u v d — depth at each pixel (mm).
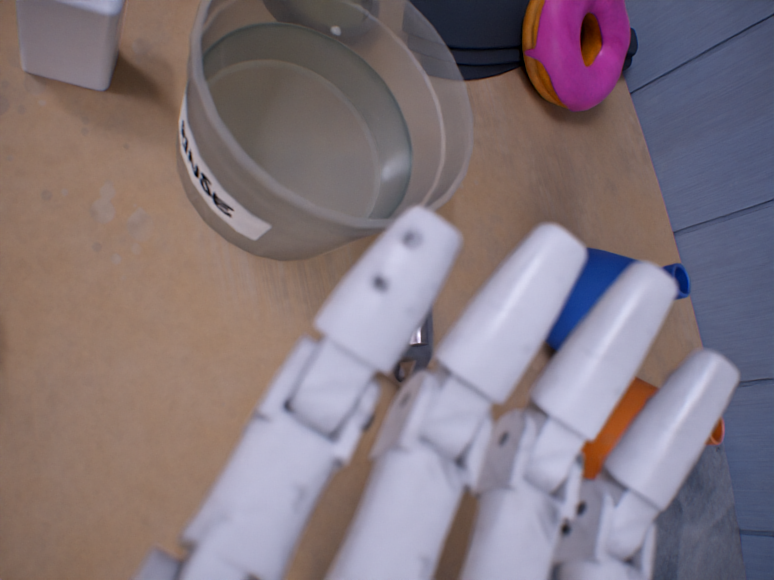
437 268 74
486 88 340
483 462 91
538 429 87
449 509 73
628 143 429
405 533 68
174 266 207
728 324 406
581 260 82
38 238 181
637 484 85
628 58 432
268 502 62
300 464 66
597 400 85
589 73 348
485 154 324
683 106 417
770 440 381
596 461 263
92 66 188
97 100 203
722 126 391
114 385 185
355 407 74
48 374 174
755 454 392
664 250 421
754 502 394
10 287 172
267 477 63
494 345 80
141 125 212
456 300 284
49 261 182
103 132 202
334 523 219
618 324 86
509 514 78
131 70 214
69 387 177
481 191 314
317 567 210
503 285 81
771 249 371
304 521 65
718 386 86
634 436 90
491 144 329
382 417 243
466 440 81
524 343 81
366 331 73
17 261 175
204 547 55
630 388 267
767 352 380
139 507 180
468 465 78
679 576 343
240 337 216
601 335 86
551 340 287
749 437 396
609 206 389
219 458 200
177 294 205
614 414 259
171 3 231
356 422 73
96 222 194
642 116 450
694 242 424
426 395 80
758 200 375
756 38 357
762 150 367
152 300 200
